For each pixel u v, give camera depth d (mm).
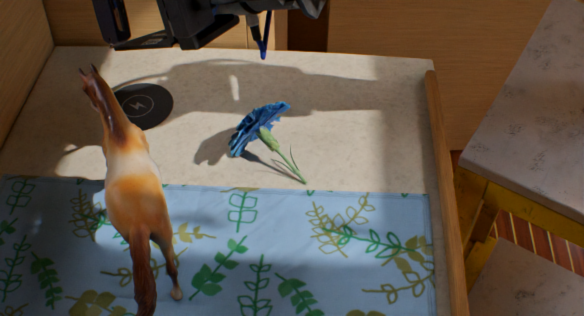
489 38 1453
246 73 778
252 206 630
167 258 514
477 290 1158
